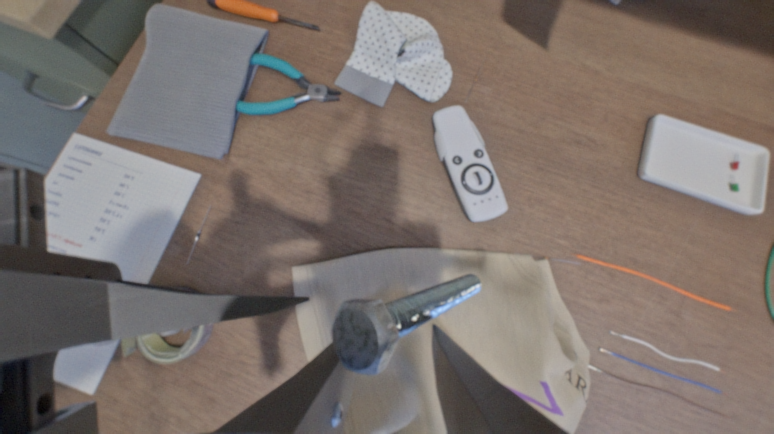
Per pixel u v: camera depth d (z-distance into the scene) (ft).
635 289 0.906
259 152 1.018
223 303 0.326
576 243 0.939
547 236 0.944
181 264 0.934
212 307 0.320
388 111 1.049
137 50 1.115
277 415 0.214
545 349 0.754
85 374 0.860
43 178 0.351
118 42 1.200
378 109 1.051
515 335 0.803
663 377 0.850
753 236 0.939
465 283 0.493
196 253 0.941
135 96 1.048
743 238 0.938
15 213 0.315
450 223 0.956
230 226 0.960
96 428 0.321
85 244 0.946
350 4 1.155
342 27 1.131
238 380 0.857
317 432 0.238
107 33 1.153
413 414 0.803
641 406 0.834
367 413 0.782
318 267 0.921
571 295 0.903
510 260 0.915
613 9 1.140
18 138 2.572
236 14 1.149
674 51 1.095
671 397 0.838
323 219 0.963
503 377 0.819
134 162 1.009
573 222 0.954
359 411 0.787
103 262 0.381
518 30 1.122
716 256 0.926
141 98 1.046
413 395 0.813
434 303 0.381
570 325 0.863
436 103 1.055
